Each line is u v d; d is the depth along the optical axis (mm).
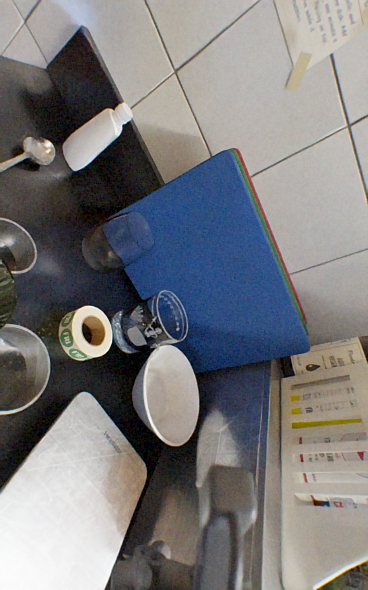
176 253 465
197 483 97
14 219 358
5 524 245
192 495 370
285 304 448
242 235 416
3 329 280
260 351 507
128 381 447
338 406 442
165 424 454
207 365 563
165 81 467
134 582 122
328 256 520
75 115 520
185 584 122
